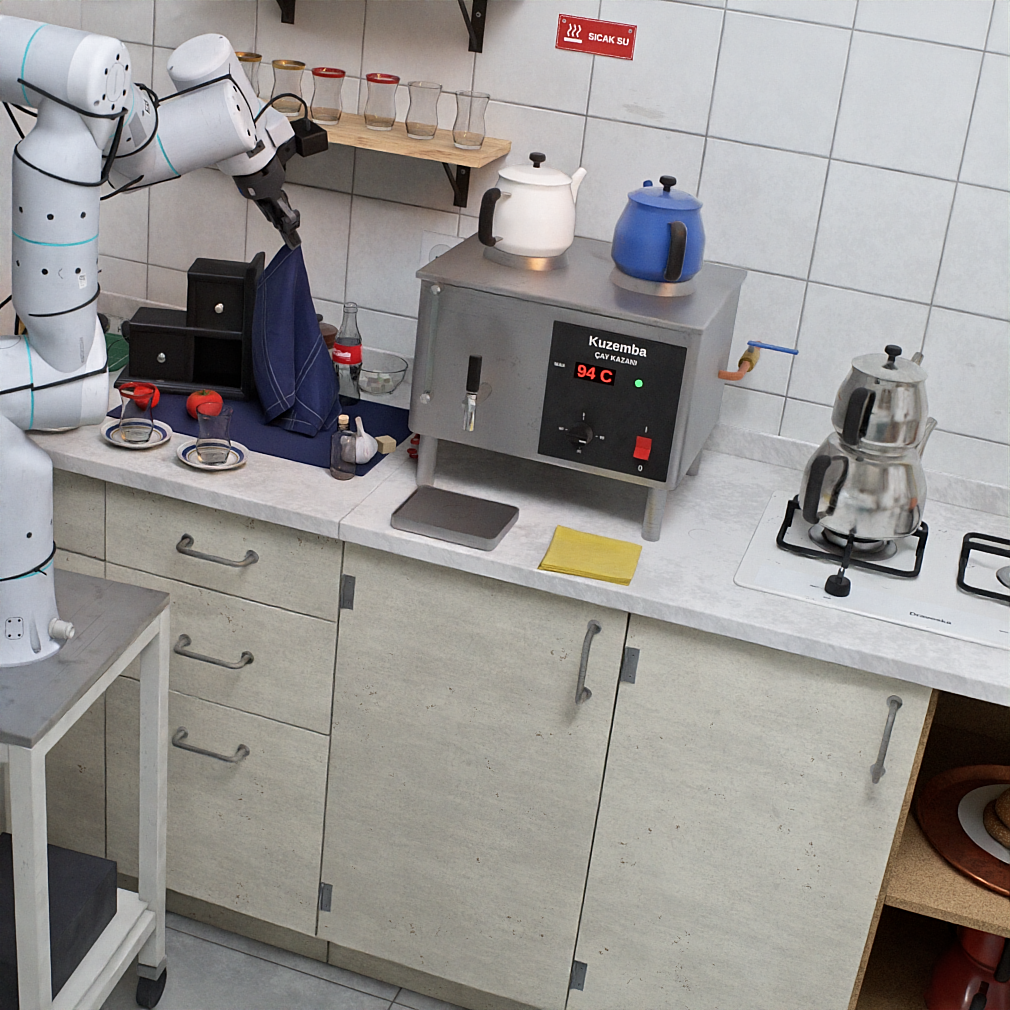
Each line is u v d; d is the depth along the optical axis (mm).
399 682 2387
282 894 2619
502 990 2541
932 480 2583
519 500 2423
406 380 2832
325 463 2466
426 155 2496
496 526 2283
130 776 2635
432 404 2354
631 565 2246
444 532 2258
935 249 2454
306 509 2316
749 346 2512
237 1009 2597
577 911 2434
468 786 2415
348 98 2681
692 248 2276
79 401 1968
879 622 2176
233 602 2434
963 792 2542
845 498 2287
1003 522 2544
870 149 2432
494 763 2384
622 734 2292
